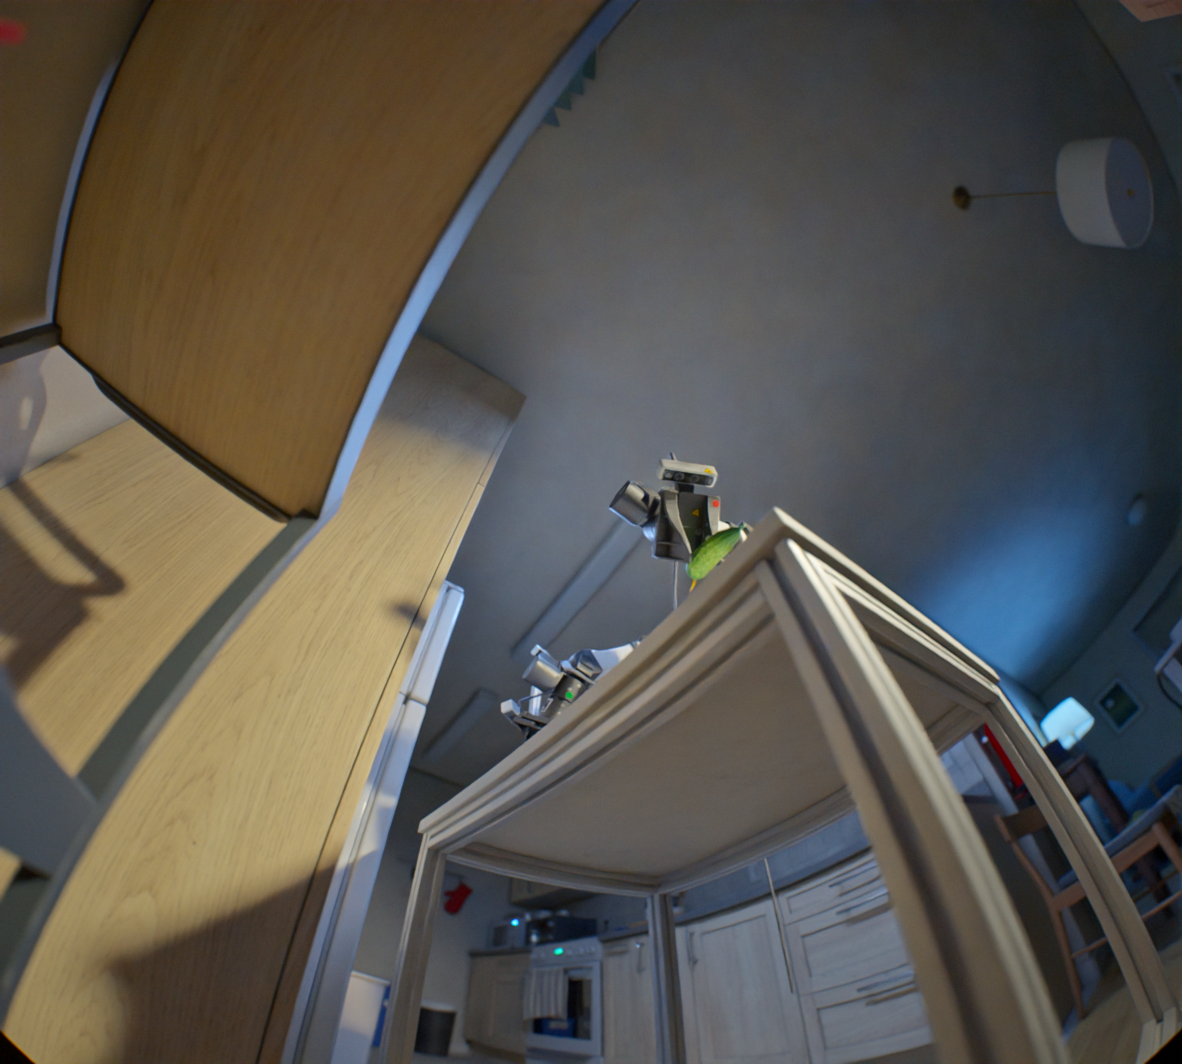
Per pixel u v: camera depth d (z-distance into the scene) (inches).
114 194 8.95
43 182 7.27
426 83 8.84
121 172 8.66
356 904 21.43
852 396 78.55
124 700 10.34
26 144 5.56
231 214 9.91
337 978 15.47
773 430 81.57
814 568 13.76
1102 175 26.61
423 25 8.06
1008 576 99.45
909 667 15.66
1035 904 21.59
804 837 23.88
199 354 11.65
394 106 9.06
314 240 10.47
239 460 13.24
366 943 72.78
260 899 8.31
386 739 35.79
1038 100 48.47
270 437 12.90
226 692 13.85
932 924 3.89
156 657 12.62
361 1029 27.47
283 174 9.59
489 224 67.05
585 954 59.02
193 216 9.77
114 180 8.73
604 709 17.84
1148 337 67.34
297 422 12.70
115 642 11.60
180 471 20.33
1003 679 109.48
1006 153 55.55
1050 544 95.39
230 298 10.98
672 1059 14.41
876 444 82.55
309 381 12.17
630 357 76.34
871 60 51.83
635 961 50.75
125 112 7.70
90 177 8.45
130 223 9.52
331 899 20.71
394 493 31.77
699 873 27.49
